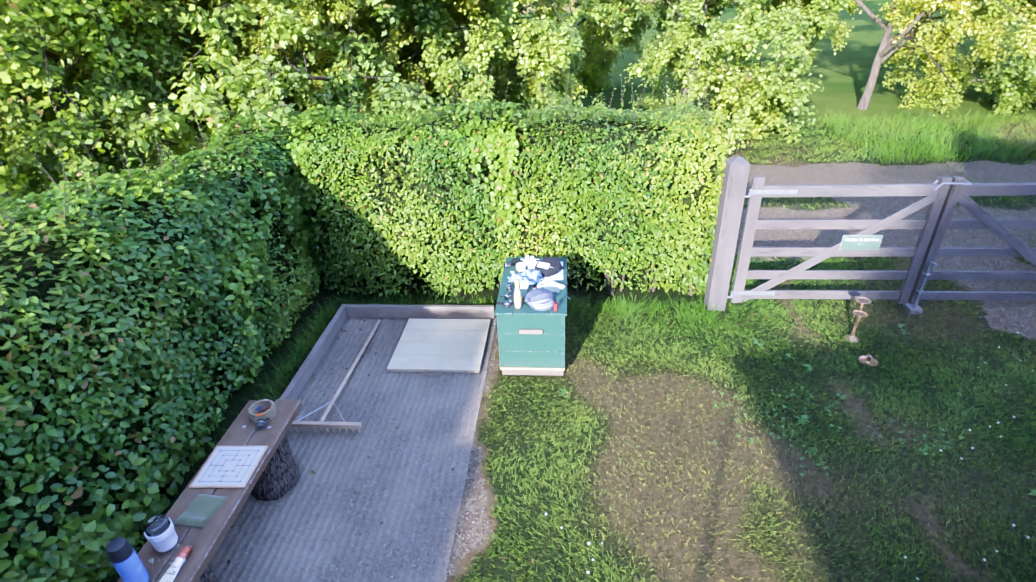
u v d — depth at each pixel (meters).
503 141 4.450
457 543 2.970
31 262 2.570
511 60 7.812
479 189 4.714
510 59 7.805
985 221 4.334
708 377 4.085
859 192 4.285
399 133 4.598
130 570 2.261
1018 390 3.863
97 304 2.625
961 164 7.976
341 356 4.439
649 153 4.442
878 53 10.507
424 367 4.238
